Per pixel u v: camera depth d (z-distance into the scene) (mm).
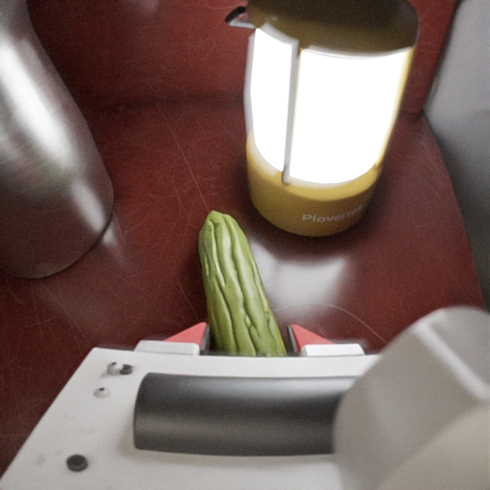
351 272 255
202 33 287
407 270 255
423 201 287
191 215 281
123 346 229
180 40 293
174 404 95
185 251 265
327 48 146
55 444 86
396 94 186
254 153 246
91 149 240
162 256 263
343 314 239
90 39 286
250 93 342
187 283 253
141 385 99
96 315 240
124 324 237
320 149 202
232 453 90
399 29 142
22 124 171
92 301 246
